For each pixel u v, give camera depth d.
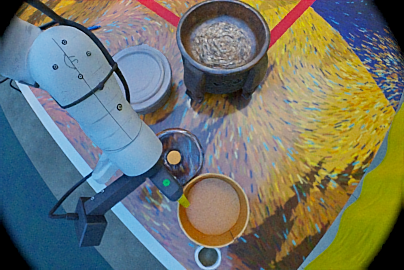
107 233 1.216
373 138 0.451
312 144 0.458
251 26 0.420
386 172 0.370
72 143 0.492
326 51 0.516
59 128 0.505
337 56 0.511
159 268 1.150
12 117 1.466
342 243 0.369
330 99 0.482
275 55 0.520
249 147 0.465
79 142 0.492
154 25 0.566
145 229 0.436
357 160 0.441
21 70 0.181
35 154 1.374
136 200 0.450
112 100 0.214
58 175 1.326
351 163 0.441
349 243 0.349
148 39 0.554
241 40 0.431
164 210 0.441
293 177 0.443
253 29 0.420
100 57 0.187
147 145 0.264
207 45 0.435
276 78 0.503
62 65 0.157
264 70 0.392
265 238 0.415
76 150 0.487
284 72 0.506
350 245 0.343
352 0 0.561
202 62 0.421
